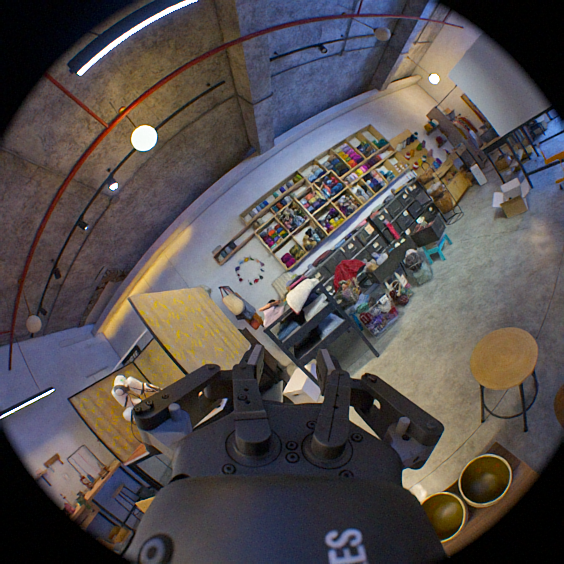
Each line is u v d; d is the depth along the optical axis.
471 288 1.296
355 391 0.097
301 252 3.002
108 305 2.838
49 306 1.617
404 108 3.112
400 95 3.097
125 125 1.087
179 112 1.336
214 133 2.076
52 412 1.156
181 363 1.061
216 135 2.135
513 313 0.750
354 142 3.132
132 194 1.886
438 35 1.333
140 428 0.051
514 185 1.216
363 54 1.806
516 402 0.414
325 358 0.130
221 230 3.148
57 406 1.295
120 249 2.452
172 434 0.054
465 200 2.652
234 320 3.195
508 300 0.846
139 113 1.095
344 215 2.948
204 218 3.136
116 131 1.062
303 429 0.062
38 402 1.028
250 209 3.060
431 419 0.057
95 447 1.414
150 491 1.397
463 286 1.412
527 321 0.615
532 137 1.187
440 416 0.750
